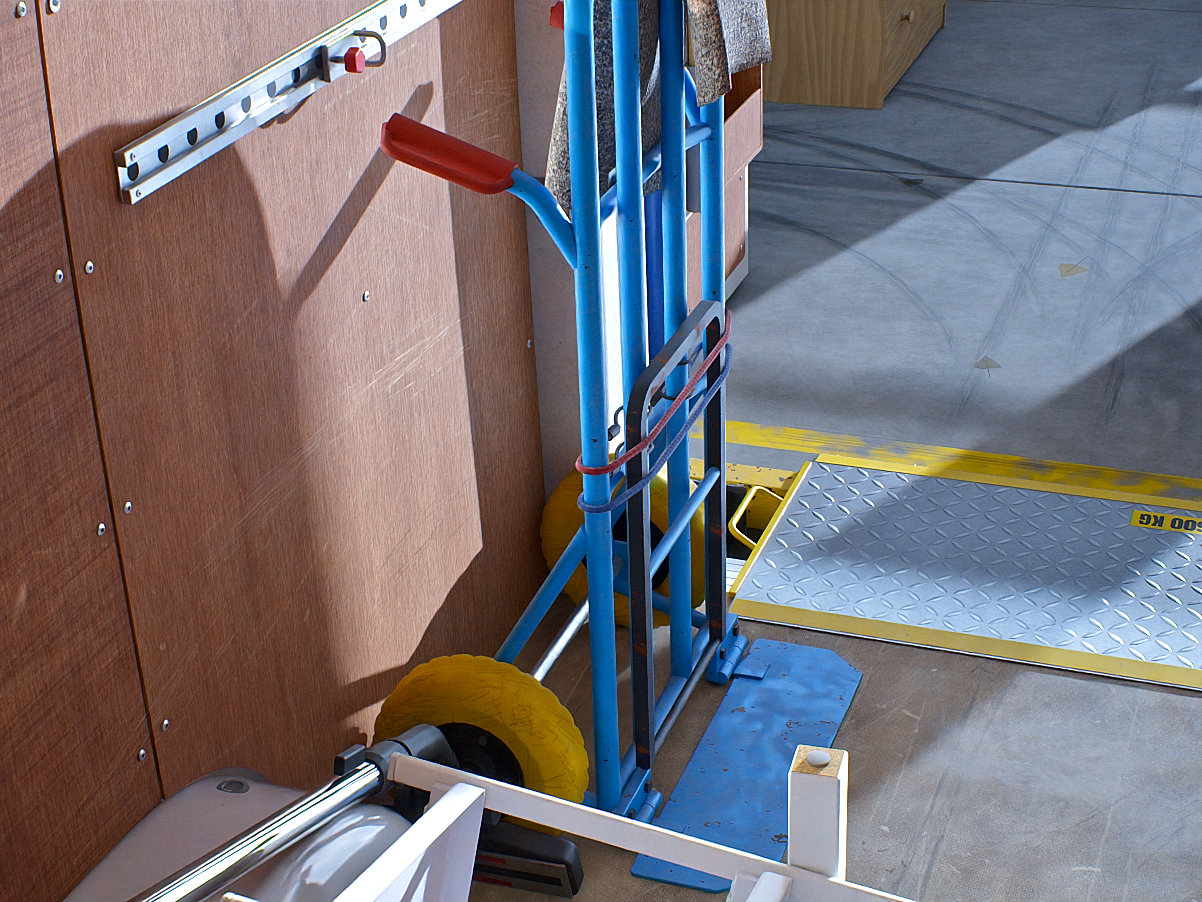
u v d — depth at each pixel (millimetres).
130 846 1896
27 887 1760
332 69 2055
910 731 2590
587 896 2323
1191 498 3115
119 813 1888
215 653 2024
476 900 2324
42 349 1684
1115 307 3792
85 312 1736
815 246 4135
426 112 2337
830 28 4894
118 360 1795
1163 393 3452
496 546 2705
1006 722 2600
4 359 1636
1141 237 4109
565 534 2791
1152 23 5543
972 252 4071
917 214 4279
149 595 1893
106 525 1810
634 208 2171
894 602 2860
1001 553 2971
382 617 2389
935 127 4801
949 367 3581
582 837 2421
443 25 2348
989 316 3778
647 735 2394
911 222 4238
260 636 2109
